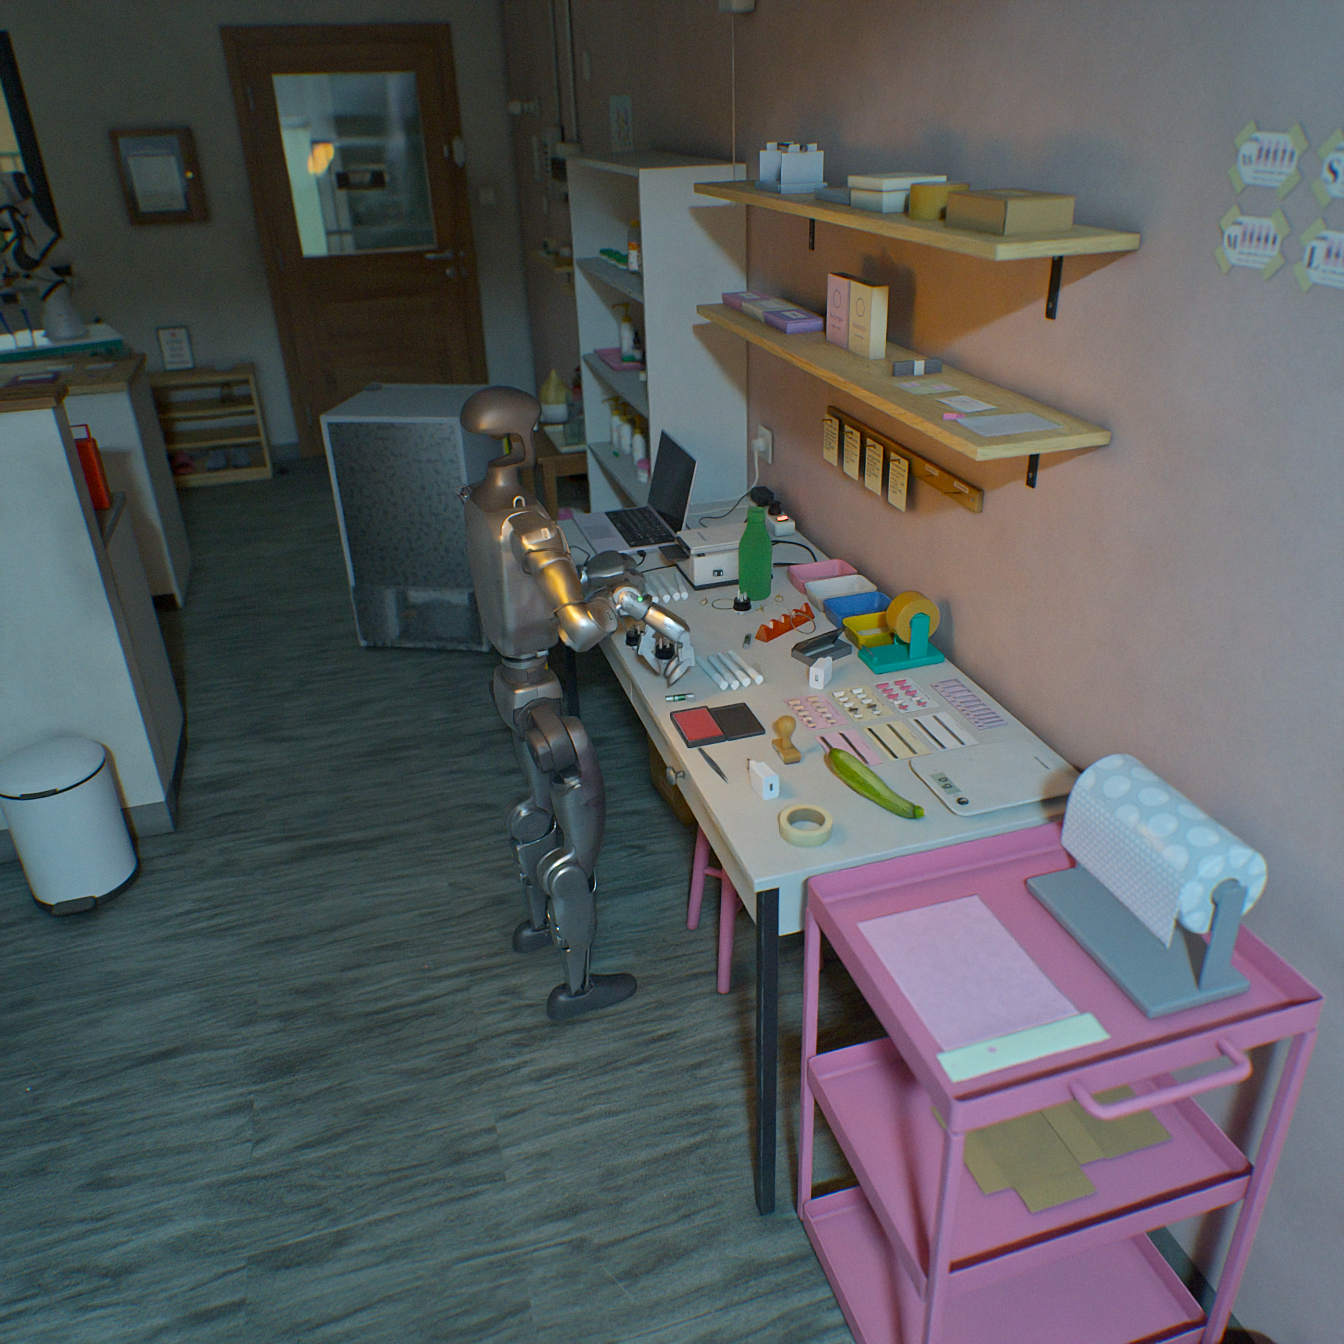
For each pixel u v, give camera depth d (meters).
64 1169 2.101
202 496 5.691
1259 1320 1.633
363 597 3.947
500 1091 2.235
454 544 3.795
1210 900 1.343
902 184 1.827
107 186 5.411
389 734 3.503
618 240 3.643
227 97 5.399
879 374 1.988
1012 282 1.807
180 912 2.760
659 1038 2.347
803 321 2.336
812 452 2.709
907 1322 1.719
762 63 2.622
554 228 5.225
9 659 2.743
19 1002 2.498
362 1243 1.947
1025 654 1.947
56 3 5.055
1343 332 1.229
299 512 5.424
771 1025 1.768
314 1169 2.085
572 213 3.565
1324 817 1.365
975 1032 1.366
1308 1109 1.470
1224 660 1.485
